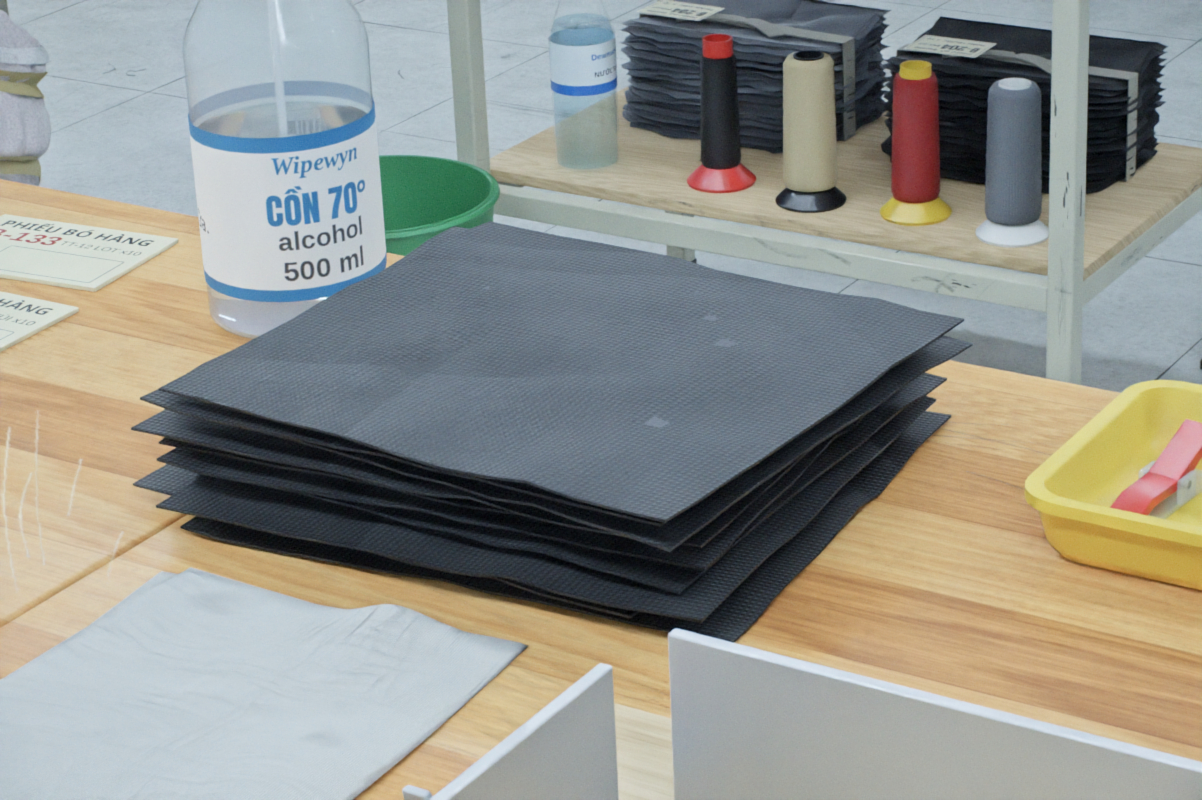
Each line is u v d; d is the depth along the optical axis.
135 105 3.940
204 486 0.968
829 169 2.742
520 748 0.681
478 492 0.895
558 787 0.700
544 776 0.693
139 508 0.982
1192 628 0.873
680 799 0.743
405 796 0.722
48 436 1.040
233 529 0.959
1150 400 0.976
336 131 1.084
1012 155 2.613
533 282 1.026
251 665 0.871
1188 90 3.803
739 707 0.721
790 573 0.910
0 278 1.189
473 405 0.931
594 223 2.825
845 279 3.235
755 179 2.829
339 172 1.090
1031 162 2.619
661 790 0.762
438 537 0.923
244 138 1.077
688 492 0.864
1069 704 0.834
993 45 2.789
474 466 0.891
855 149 2.909
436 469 0.899
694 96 2.940
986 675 0.852
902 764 0.700
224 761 0.817
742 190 2.812
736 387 0.936
